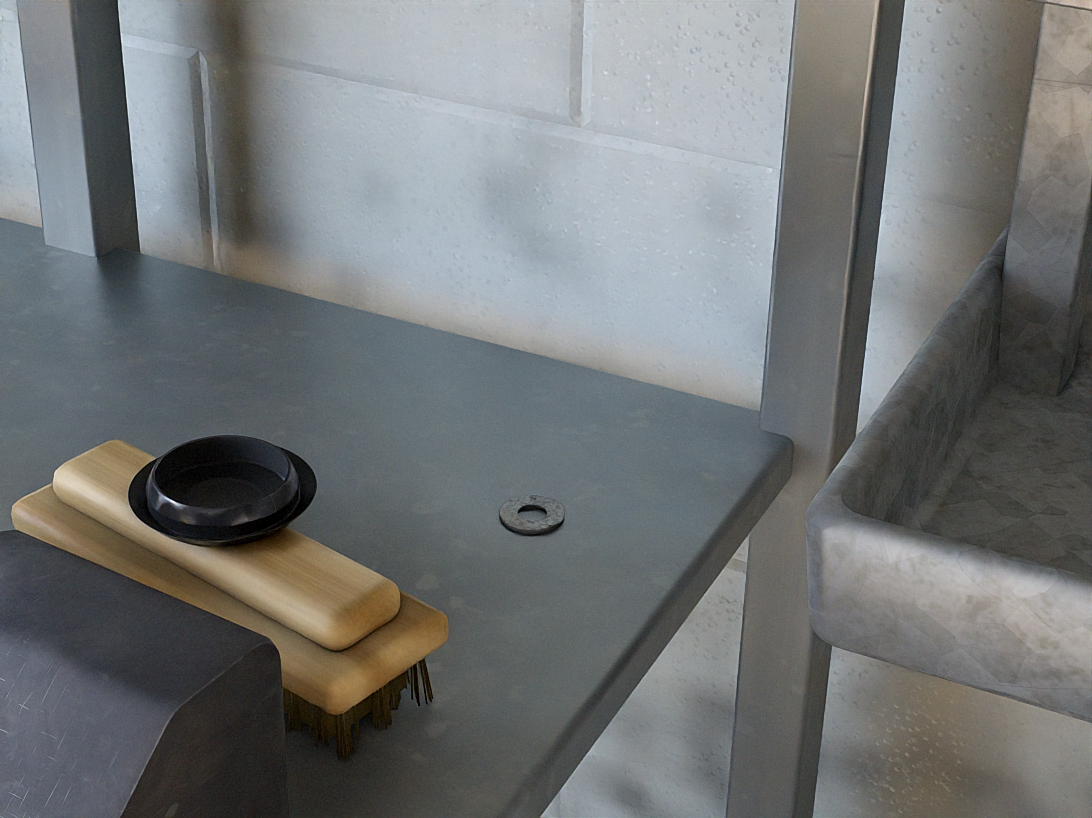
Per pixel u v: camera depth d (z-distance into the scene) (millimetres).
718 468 820
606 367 954
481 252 957
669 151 888
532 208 932
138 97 1007
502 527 780
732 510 794
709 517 789
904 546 603
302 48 950
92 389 865
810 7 752
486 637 720
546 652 713
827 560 618
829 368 819
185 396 861
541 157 918
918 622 614
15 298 935
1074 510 703
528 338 967
